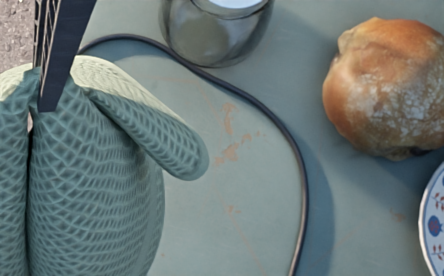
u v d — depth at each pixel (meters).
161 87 0.809
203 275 0.773
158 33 0.820
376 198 0.788
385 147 0.766
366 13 0.825
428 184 0.768
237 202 0.787
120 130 0.522
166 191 0.789
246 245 0.779
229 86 0.805
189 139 0.544
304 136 0.800
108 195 0.499
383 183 0.791
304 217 0.780
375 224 0.783
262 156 0.796
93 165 0.462
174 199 0.787
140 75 0.812
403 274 0.774
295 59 0.815
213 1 0.711
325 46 0.818
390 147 0.767
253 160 0.795
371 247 0.779
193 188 0.789
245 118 0.803
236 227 0.782
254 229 0.782
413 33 0.763
